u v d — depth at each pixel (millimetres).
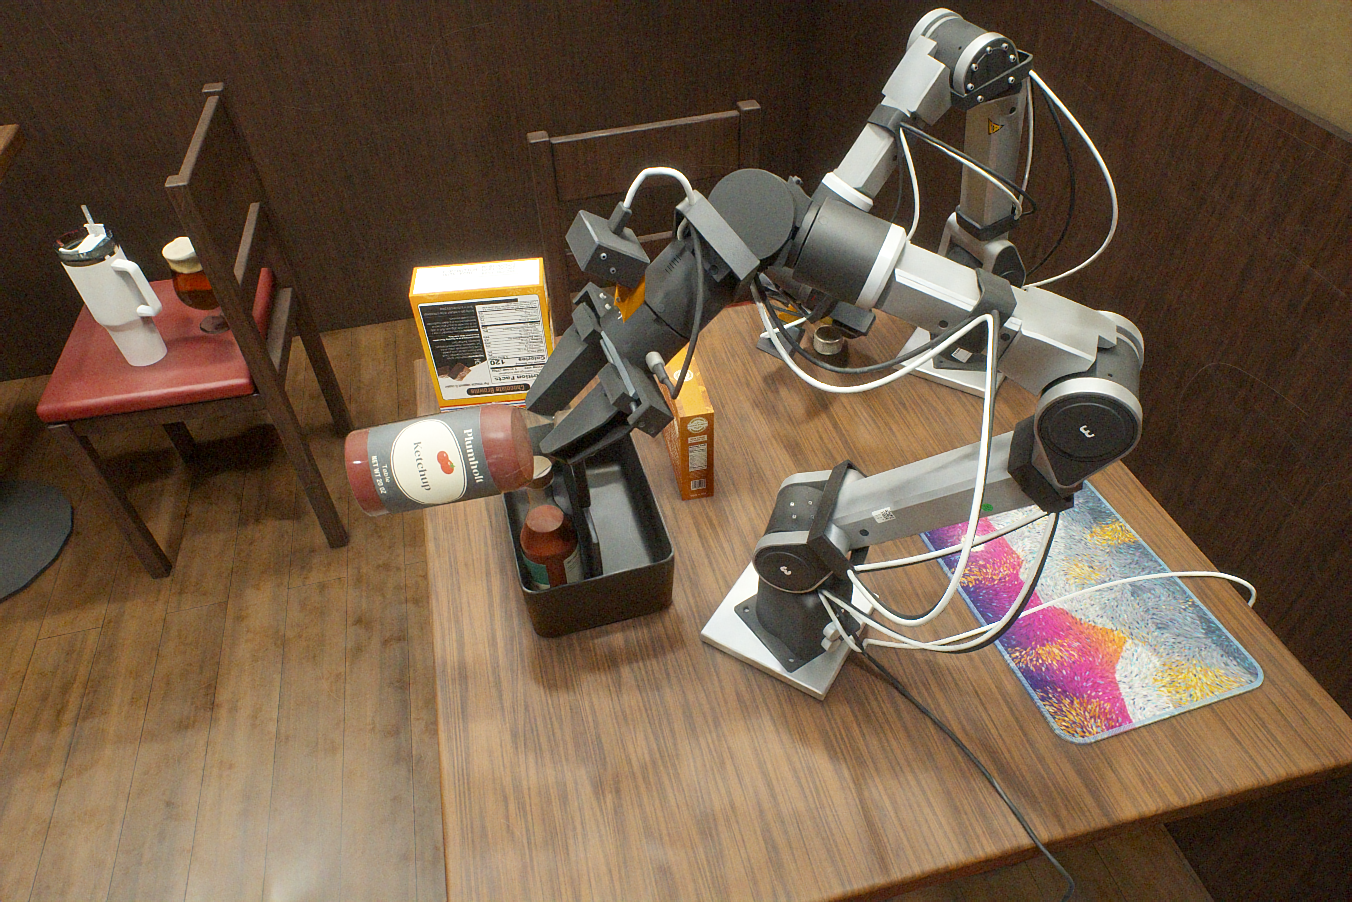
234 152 1679
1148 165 1251
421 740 1644
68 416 1619
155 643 1814
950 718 821
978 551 955
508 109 2264
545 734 820
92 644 1818
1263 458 1152
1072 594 910
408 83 2166
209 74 2054
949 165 1767
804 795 773
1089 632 879
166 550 1990
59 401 1614
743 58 2321
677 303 606
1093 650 865
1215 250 1165
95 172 2137
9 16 1898
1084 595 911
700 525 996
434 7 2070
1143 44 1221
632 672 864
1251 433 1163
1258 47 1070
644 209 2543
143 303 1622
